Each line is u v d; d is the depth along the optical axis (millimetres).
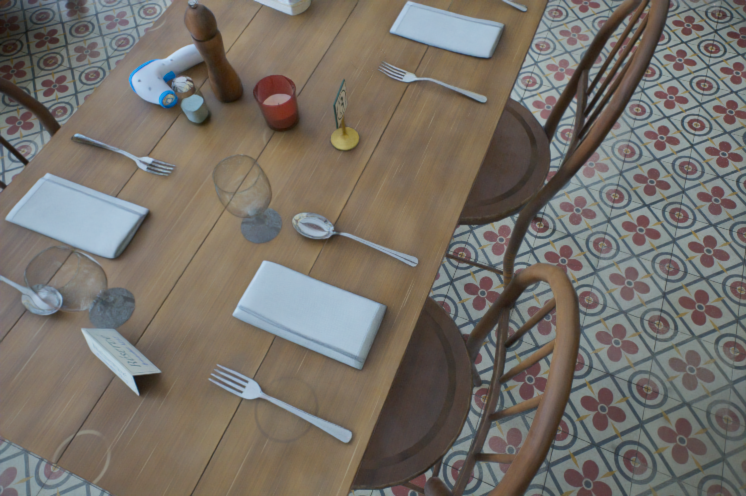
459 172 795
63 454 622
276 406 639
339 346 666
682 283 1495
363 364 660
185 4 993
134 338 686
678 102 1806
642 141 1734
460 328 1452
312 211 770
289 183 795
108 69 1964
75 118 868
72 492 1290
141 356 669
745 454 1285
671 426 1318
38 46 2029
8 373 670
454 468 1285
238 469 608
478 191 1119
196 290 716
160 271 731
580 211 1617
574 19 2015
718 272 1508
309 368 660
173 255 742
